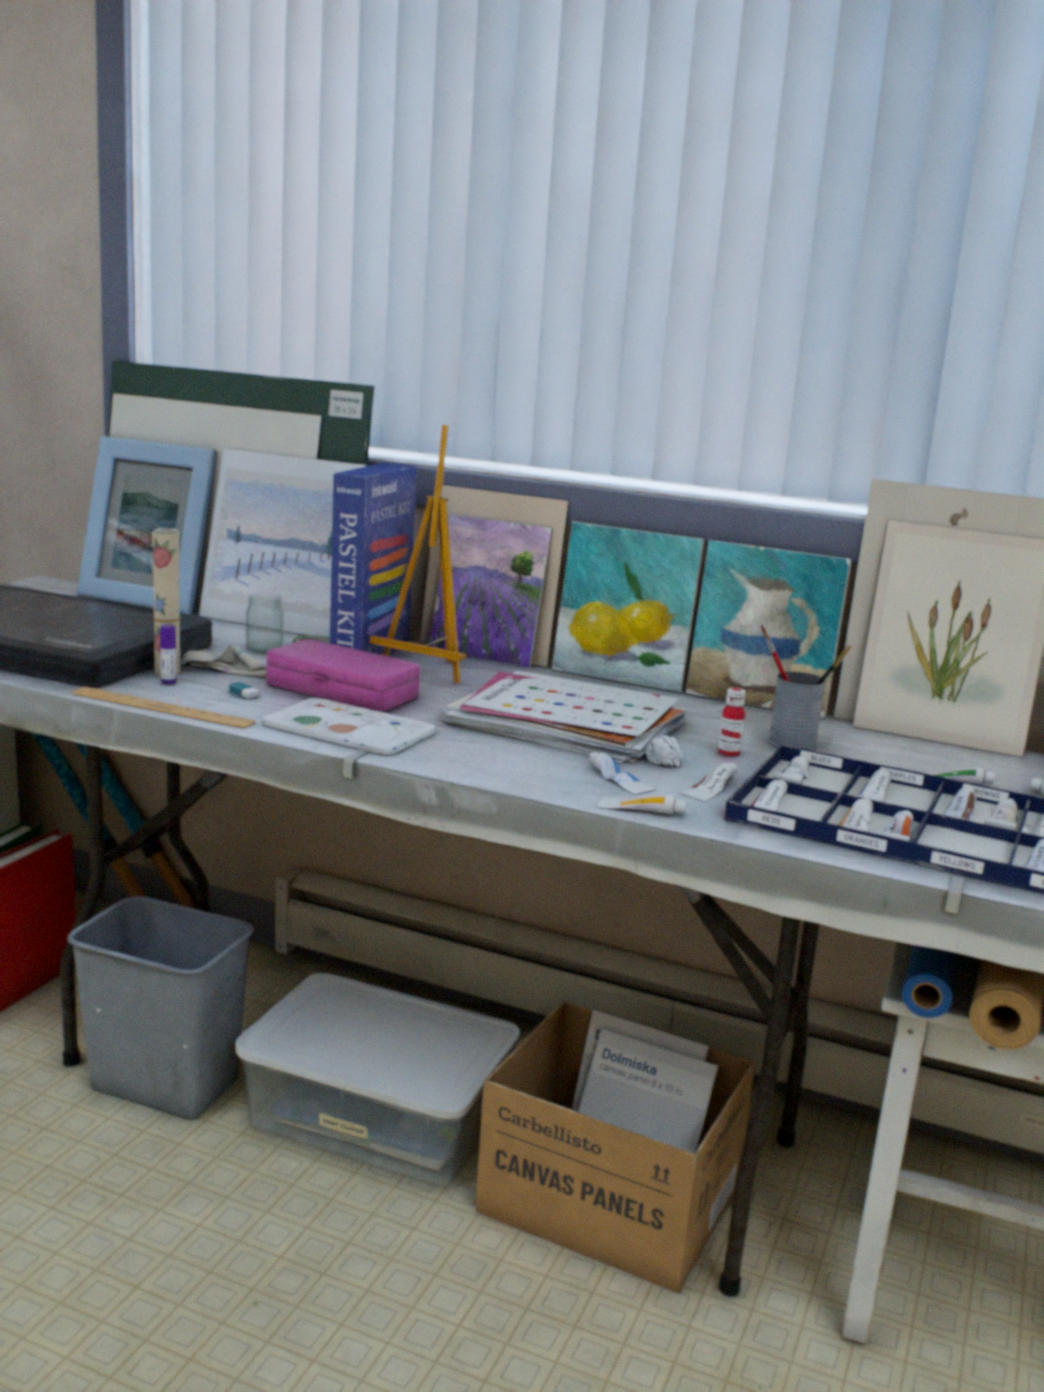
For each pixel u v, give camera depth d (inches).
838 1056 88.63
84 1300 70.36
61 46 96.74
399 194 90.99
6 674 81.19
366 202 92.26
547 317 88.92
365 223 92.68
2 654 81.39
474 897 101.01
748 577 84.44
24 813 118.16
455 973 99.57
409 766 70.18
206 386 97.63
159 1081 86.04
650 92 82.53
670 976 93.48
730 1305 73.25
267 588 95.92
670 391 86.99
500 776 69.63
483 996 99.07
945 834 65.35
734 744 74.84
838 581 82.30
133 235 98.34
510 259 88.89
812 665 83.31
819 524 82.77
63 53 96.82
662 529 86.96
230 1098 88.92
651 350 87.34
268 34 92.23
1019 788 73.13
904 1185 74.18
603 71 83.21
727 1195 80.91
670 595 86.49
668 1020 93.20
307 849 106.30
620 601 87.83
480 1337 69.80
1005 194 76.65
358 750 71.79
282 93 93.34
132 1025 85.21
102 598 100.61
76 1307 69.83
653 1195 73.07
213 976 84.06
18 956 97.93
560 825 66.10
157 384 99.30
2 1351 66.57
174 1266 73.32
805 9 77.98
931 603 80.03
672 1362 68.96
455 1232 77.62
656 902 94.85
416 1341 69.23
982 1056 64.48
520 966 97.13
